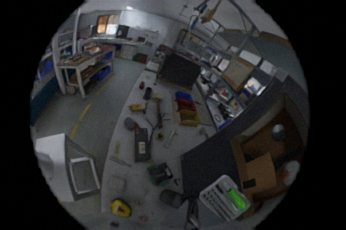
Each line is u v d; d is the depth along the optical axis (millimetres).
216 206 93
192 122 633
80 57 711
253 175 148
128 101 591
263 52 413
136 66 2763
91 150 801
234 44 899
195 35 2533
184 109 666
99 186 514
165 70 805
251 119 167
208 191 119
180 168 432
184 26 2475
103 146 926
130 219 164
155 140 490
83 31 1494
